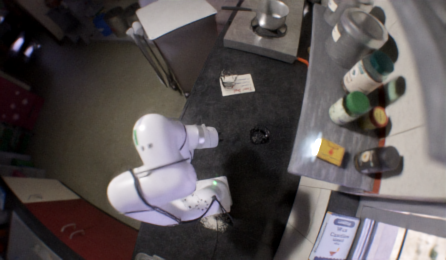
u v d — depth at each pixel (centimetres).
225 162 71.6
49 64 199.9
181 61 121.4
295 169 28.9
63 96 178.8
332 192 40.2
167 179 25.1
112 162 154.0
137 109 169.8
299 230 50.7
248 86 81.0
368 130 29.4
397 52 26.8
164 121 27.9
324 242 34.4
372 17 26.0
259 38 80.0
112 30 172.7
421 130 18.9
